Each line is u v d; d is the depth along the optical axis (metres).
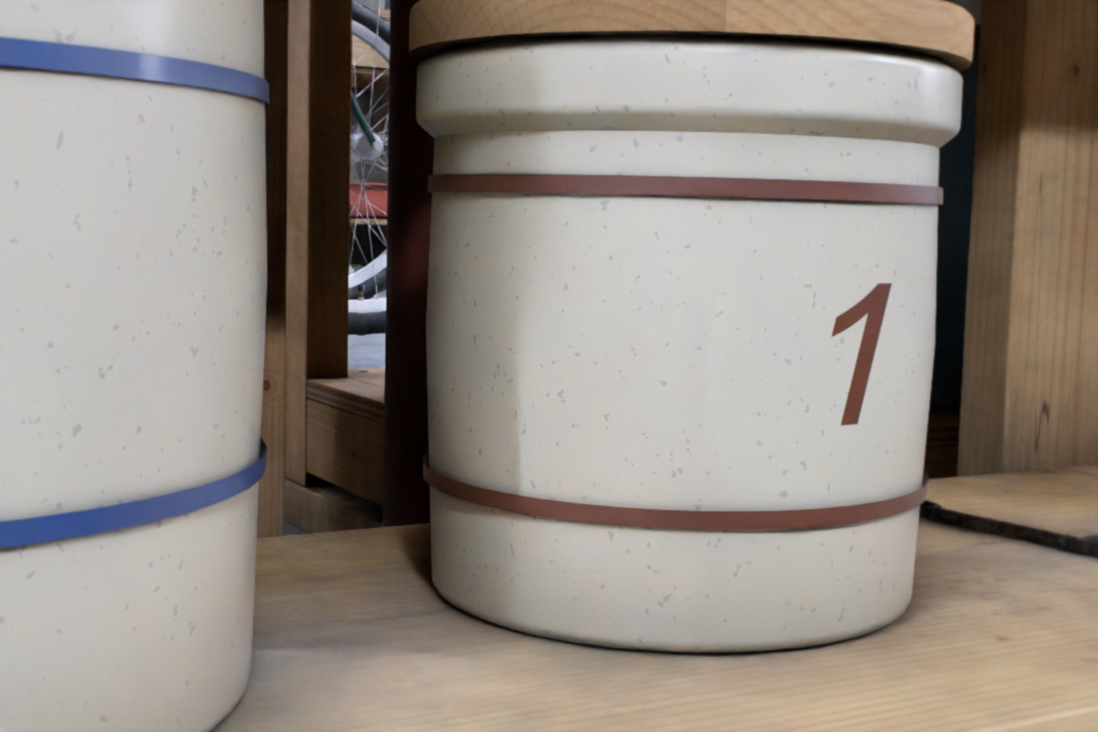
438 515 0.549
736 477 0.485
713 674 0.477
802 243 0.482
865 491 0.506
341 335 1.270
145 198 0.359
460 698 0.448
